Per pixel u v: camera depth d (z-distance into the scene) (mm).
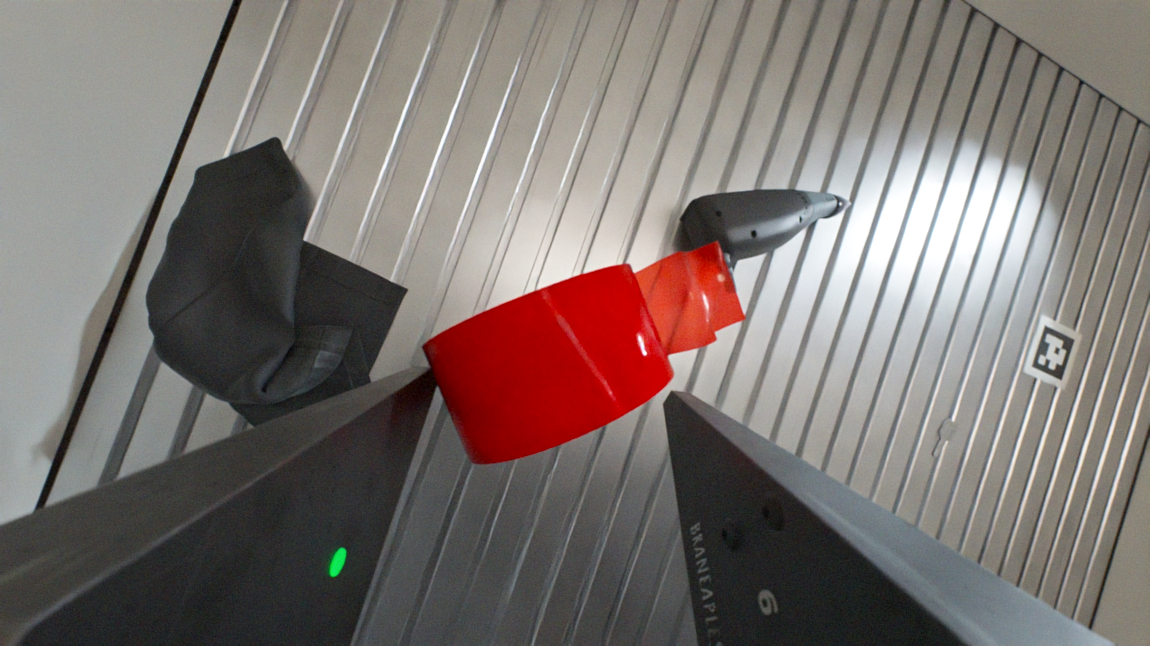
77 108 227
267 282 290
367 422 80
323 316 313
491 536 347
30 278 233
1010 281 452
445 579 341
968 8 427
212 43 291
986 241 443
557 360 101
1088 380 481
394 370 327
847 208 414
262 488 51
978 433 451
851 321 412
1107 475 493
